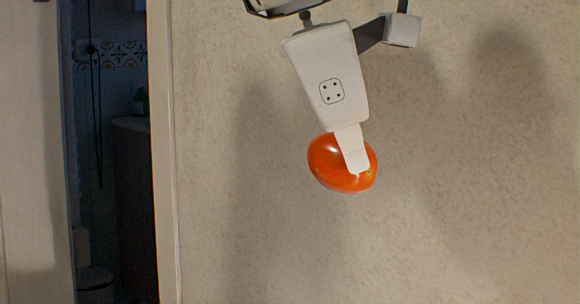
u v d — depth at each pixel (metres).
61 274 2.371
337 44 0.595
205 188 1.308
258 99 1.164
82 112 3.174
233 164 1.234
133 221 3.190
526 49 0.790
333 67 0.593
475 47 0.842
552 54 0.767
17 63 2.223
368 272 1.013
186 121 1.334
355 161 0.659
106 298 3.063
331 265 1.070
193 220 1.350
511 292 0.835
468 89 0.855
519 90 0.803
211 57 1.252
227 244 1.273
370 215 0.999
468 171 0.867
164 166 1.388
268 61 1.135
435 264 0.919
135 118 3.211
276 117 1.133
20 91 2.238
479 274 0.868
